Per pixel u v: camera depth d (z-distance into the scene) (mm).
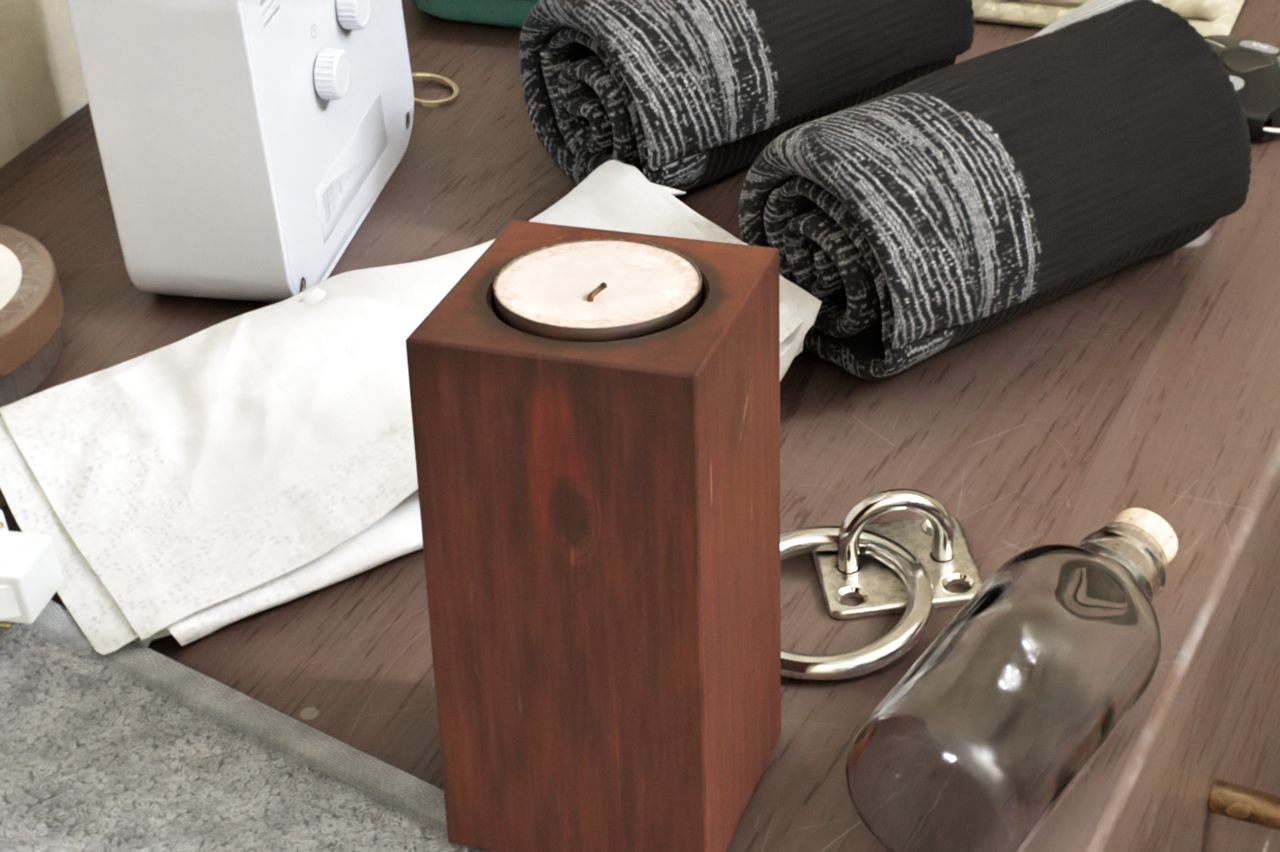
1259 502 585
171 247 668
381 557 579
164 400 619
